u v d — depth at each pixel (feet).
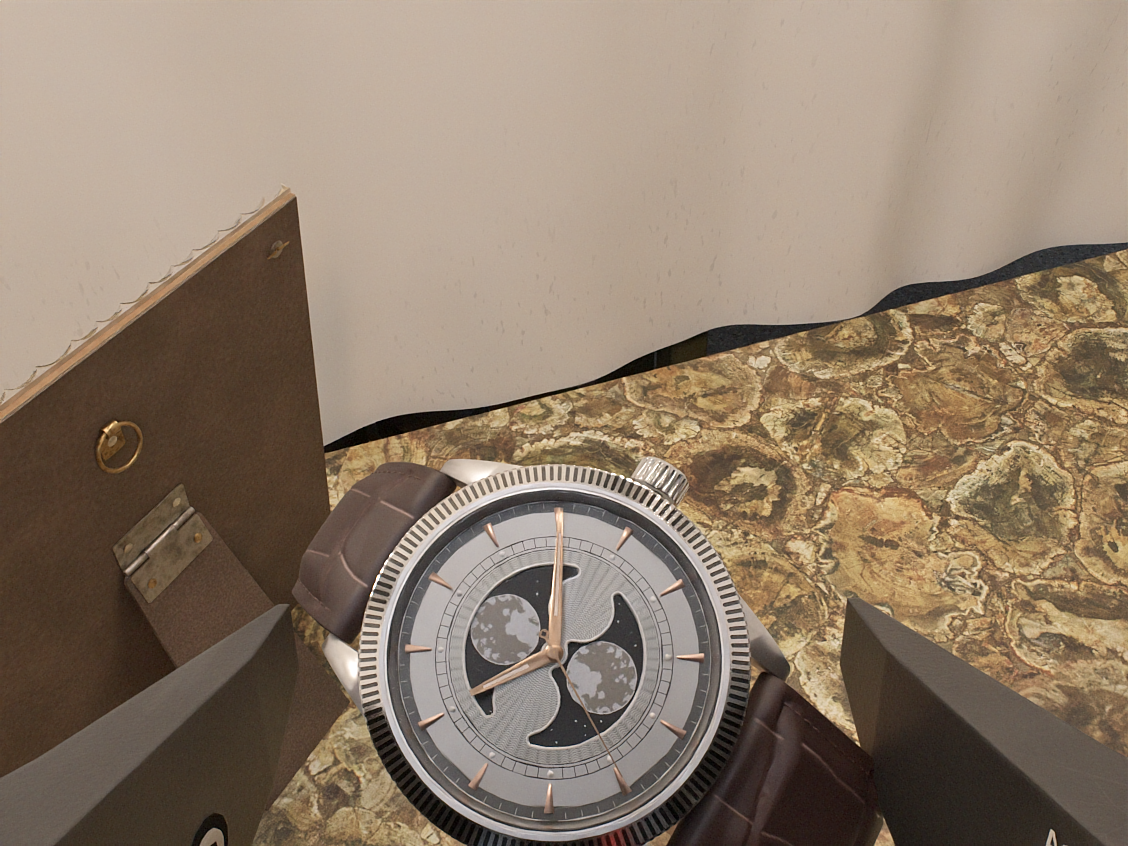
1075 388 1.933
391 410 1.963
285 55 1.430
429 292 1.776
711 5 1.593
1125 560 1.638
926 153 1.937
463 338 1.856
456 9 1.441
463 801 0.323
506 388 1.964
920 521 1.718
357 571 0.366
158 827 0.298
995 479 1.777
